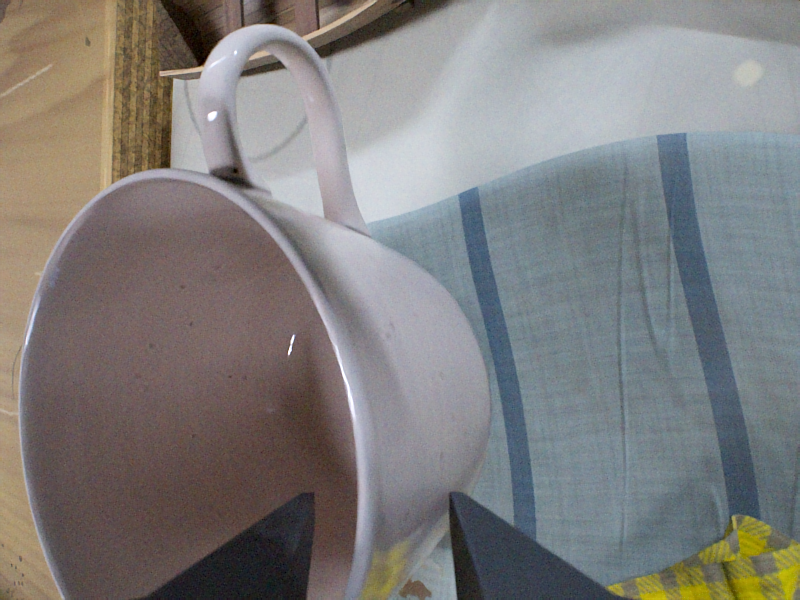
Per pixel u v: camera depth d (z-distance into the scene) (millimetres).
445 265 171
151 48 238
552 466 156
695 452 138
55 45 248
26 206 264
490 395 149
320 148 150
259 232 151
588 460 151
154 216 137
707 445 137
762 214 130
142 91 237
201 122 124
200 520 167
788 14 127
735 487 134
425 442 110
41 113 255
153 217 137
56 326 150
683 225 138
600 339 149
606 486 149
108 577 146
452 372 127
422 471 109
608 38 148
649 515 144
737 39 133
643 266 143
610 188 147
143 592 146
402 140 181
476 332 168
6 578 283
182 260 156
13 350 273
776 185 128
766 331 130
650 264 142
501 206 162
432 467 113
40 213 257
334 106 145
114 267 148
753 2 131
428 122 176
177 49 214
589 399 151
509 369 163
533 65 158
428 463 111
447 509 126
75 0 239
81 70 238
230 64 121
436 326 128
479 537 100
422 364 115
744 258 132
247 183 127
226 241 154
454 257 170
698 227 137
